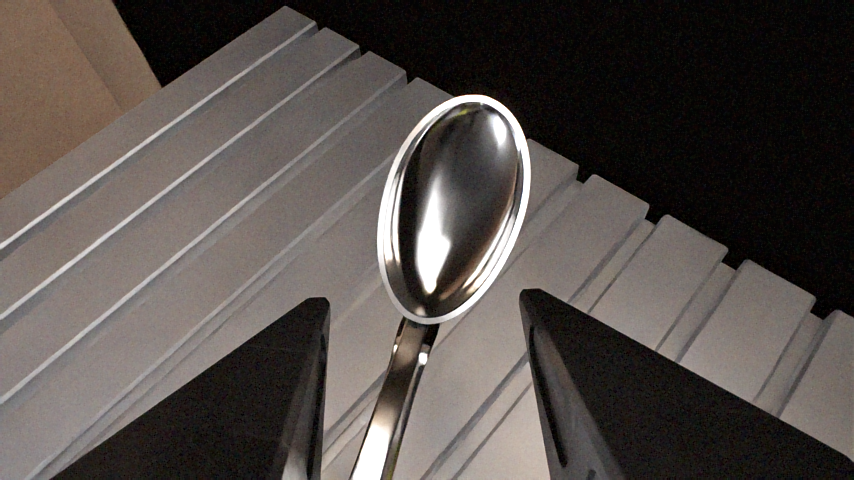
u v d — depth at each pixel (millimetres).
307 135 333
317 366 94
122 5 875
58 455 244
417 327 102
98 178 330
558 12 319
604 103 341
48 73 1307
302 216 301
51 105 1351
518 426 235
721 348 246
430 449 232
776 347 244
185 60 841
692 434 66
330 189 310
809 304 253
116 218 310
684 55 284
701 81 287
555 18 324
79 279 291
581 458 71
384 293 273
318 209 303
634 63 307
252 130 344
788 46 246
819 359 240
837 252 298
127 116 354
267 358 85
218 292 280
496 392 244
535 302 101
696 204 344
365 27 461
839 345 242
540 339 91
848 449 220
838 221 285
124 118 353
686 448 63
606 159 372
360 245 289
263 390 77
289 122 340
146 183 323
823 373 236
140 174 327
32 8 1211
